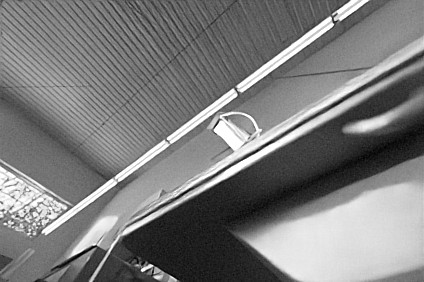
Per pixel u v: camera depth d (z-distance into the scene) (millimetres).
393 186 206
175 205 323
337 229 207
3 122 3775
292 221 252
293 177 284
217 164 338
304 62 3407
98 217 3996
